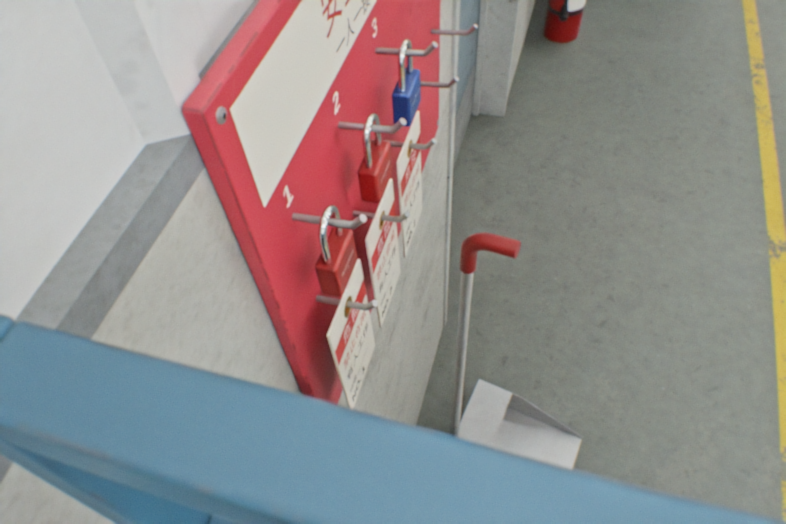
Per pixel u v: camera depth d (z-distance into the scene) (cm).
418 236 98.0
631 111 206.0
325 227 39.4
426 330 130.6
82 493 19.1
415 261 100.0
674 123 200.9
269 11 32.9
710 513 10.8
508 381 150.6
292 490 11.6
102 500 19.8
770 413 140.4
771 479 131.4
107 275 26.0
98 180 27.1
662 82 213.7
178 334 32.7
